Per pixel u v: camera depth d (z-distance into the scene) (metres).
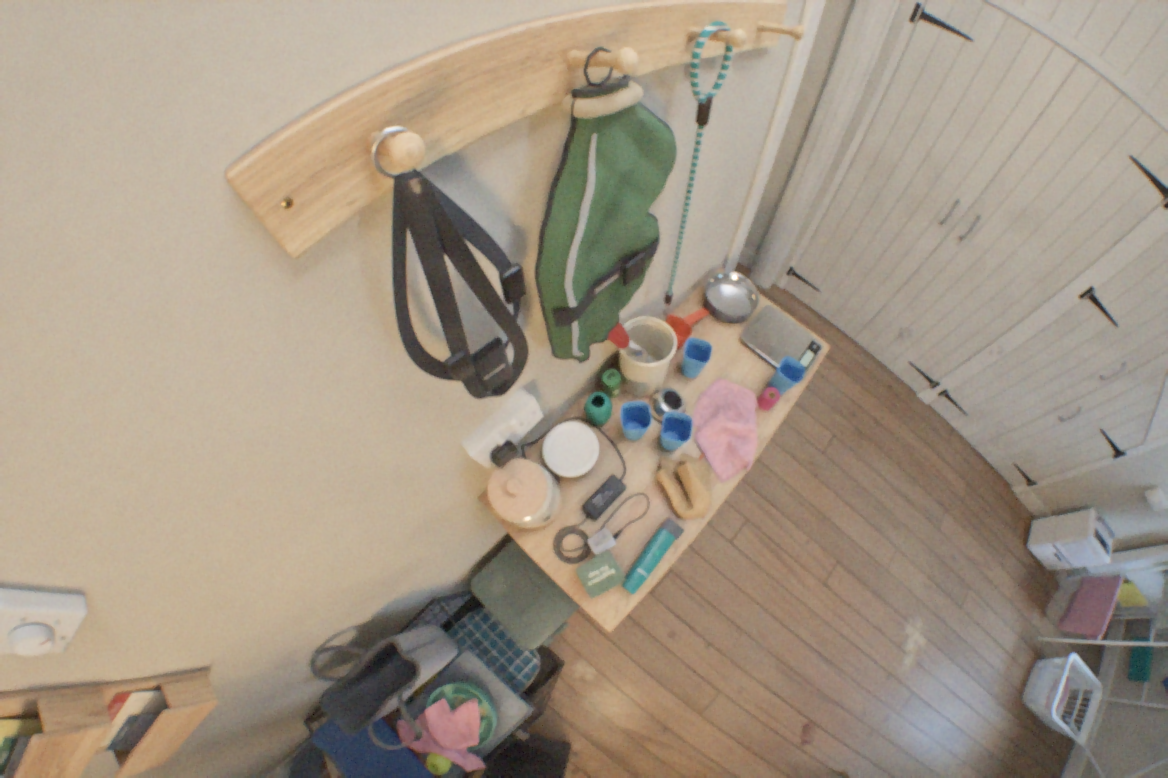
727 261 1.055
